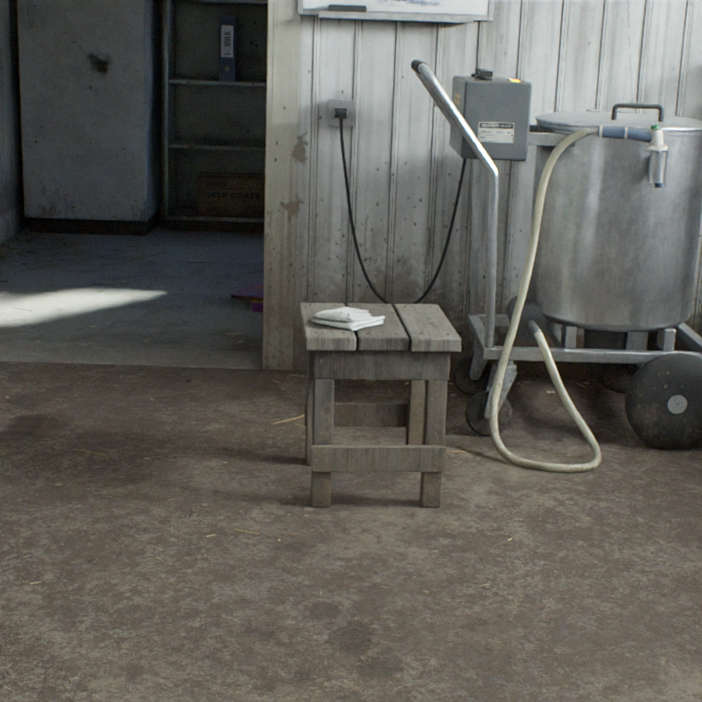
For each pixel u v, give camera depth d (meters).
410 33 3.600
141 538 2.565
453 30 3.599
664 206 3.118
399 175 3.706
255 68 6.431
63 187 6.029
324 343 2.647
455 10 3.567
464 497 2.852
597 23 3.598
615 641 2.198
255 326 4.394
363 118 3.661
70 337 4.155
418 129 3.671
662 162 3.006
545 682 2.051
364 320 2.769
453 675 2.063
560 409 3.547
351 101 3.600
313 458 2.716
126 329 4.288
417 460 2.737
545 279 3.267
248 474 2.950
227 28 6.076
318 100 3.643
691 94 3.654
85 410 3.388
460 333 3.835
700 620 2.289
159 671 2.044
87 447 3.097
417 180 3.710
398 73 3.624
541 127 3.242
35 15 5.819
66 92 5.912
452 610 2.294
